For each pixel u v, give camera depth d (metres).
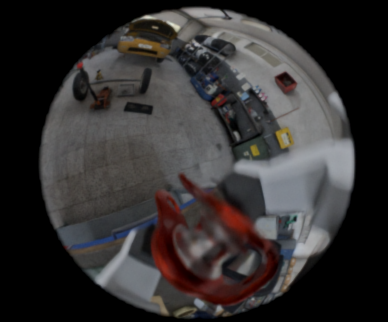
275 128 1.573
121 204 0.590
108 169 0.592
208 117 2.013
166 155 1.069
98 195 0.451
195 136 1.500
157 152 1.003
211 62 1.727
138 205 0.551
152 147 0.977
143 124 0.960
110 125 0.660
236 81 1.811
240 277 0.065
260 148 1.642
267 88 1.280
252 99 1.747
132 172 0.760
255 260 0.117
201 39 1.059
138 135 0.890
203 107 2.049
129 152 0.784
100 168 0.531
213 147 1.732
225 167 1.799
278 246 0.113
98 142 0.544
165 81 1.476
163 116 1.193
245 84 1.670
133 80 0.703
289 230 1.317
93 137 0.498
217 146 1.836
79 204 0.253
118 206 0.562
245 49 0.871
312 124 0.696
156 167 0.948
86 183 0.381
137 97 0.955
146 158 0.898
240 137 2.249
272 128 1.637
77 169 0.321
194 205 0.204
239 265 0.113
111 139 0.660
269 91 1.283
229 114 2.267
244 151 1.963
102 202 0.460
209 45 1.169
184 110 1.538
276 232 1.352
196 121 1.654
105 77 0.487
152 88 1.184
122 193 0.633
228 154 2.043
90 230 0.186
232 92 1.642
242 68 1.430
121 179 0.665
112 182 0.593
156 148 1.007
